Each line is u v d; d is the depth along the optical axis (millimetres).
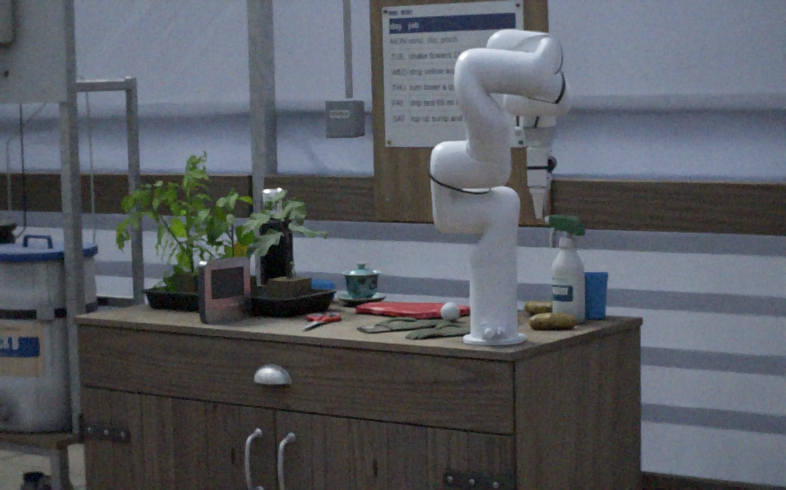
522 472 3496
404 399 3600
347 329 3808
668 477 3954
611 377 3782
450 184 3471
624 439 3843
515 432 3473
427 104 4223
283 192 4118
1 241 4838
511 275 3534
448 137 4196
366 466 3674
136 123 4687
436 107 4208
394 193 4307
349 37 4373
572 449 3657
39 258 4522
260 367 3815
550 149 3868
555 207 4060
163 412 4002
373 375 3640
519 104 3726
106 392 4104
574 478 3669
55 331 4563
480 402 3491
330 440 3723
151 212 4165
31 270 4533
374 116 4320
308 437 3758
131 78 4665
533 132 3808
